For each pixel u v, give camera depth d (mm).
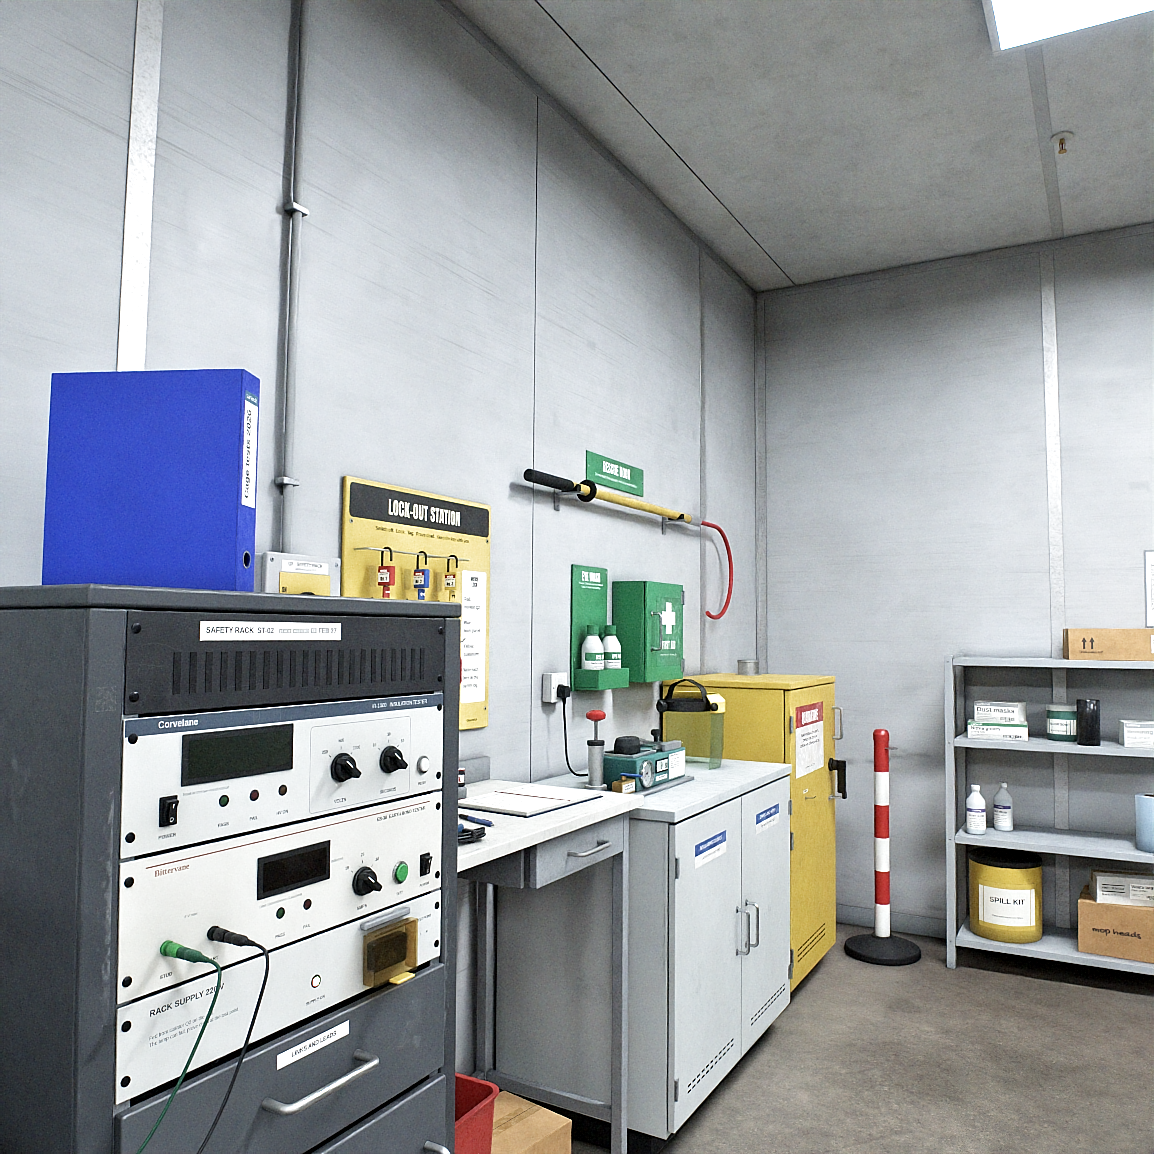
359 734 1133
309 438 1952
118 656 858
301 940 1058
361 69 2113
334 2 2040
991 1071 2700
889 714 4084
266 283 1859
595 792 2188
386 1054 1144
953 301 4043
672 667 3215
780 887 2919
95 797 833
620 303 3232
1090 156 3162
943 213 3625
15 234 1420
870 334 4221
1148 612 3599
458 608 1311
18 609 898
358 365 2086
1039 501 3824
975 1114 2453
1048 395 3826
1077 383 3775
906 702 4050
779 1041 2915
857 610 4182
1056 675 3753
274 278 1877
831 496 4272
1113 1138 2320
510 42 2587
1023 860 3549
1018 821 3794
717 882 2458
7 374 1407
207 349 1731
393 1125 1145
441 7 2380
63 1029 823
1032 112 2900
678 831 2246
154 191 1637
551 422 2809
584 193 3026
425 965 1294
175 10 1679
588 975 2325
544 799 2092
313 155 1977
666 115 2956
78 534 1256
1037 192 3434
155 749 889
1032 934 3496
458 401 2407
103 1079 829
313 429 1962
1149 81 2714
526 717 2648
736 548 4175
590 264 3049
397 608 1198
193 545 1243
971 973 3499
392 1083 1152
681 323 3697
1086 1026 3006
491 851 1674
